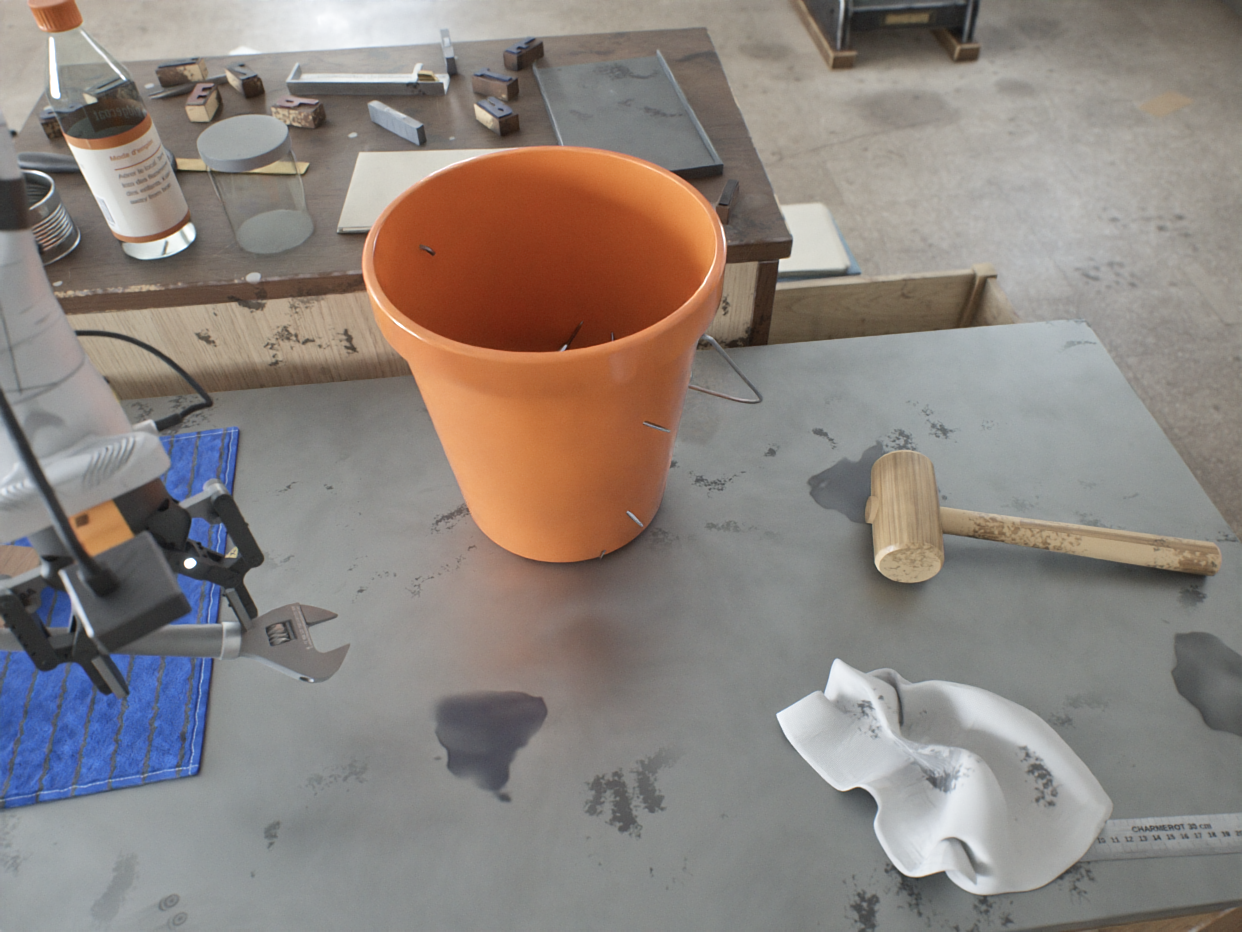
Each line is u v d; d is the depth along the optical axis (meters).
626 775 0.685
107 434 0.498
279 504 0.859
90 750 0.697
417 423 0.927
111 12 3.715
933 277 1.610
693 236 0.716
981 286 1.619
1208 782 0.679
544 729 0.710
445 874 0.640
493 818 0.665
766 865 0.642
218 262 0.941
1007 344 1.001
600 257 0.805
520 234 0.791
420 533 0.836
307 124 1.113
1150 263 2.574
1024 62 3.379
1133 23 3.589
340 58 1.241
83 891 0.634
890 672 0.712
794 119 3.115
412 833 0.658
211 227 0.982
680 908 0.624
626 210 0.764
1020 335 1.010
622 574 0.805
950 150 2.977
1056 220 2.715
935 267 2.568
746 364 0.982
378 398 0.951
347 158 1.072
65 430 0.478
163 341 0.968
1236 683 0.732
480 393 0.626
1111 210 2.747
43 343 0.463
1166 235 2.662
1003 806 0.633
